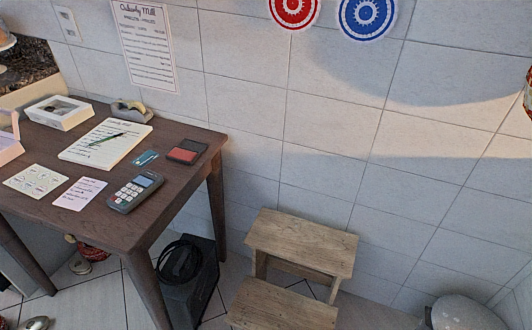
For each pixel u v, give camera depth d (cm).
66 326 136.0
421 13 73.8
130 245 77.8
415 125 90.6
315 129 103.7
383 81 86.4
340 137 102.1
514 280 111.9
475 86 79.0
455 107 83.7
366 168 105.7
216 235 148.9
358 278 143.4
